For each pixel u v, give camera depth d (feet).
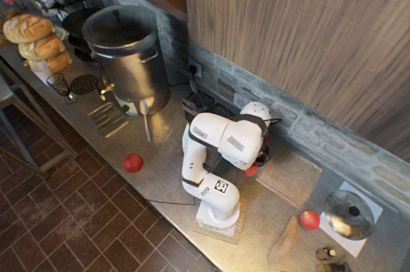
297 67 1.192
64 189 5.993
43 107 7.448
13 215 5.616
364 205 2.888
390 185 2.759
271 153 3.355
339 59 1.015
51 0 4.156
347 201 2.890
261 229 2.791
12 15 4.974
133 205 5.803
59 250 5.221
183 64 4.069
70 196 5.896
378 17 0.817
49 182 6.088
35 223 5.526
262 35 1.205
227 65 3.296
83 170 6.289
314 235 2.760
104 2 4.506
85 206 5.767
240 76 3.263
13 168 6.286
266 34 1.184
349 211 2.757
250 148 1.636
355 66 0.988
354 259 2.624
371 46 0.894
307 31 1.028
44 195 5.898
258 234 2.760
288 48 1.152
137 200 5.873
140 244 5.322
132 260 5.142
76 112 3.706
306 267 2.576
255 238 2.736
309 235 2.759
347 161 2.950
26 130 6.960
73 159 6.462
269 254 2.583
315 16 0.961
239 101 3.604
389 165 2.563
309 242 2.717
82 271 5.008
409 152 1.081
